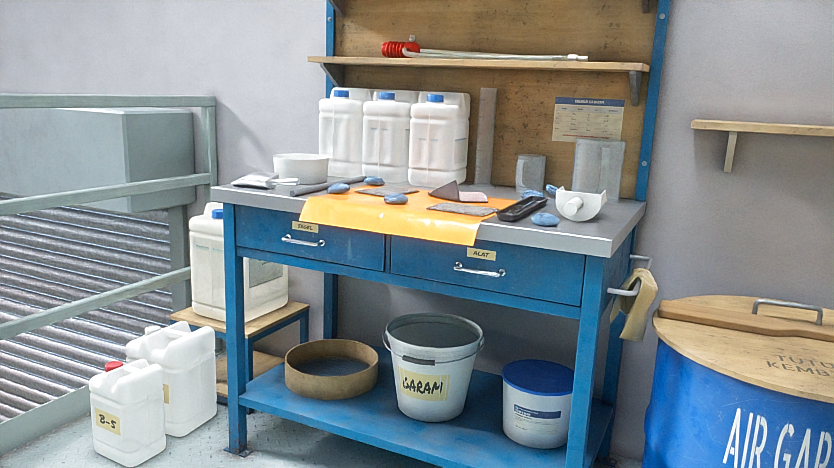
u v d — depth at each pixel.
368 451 2.049
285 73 2.370
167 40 2.585
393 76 2.146
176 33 2.558
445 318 2.015
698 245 1.863
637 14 1.789
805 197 1.725
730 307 1.672
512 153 2.017
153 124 2.419
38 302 3.320
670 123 1.835
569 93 1.908
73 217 3.079
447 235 1.481
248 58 2.429
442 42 2.049
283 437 2.109
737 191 1.793
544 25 1.903
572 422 1.495
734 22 1.722
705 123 1.642
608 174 1.902
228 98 2.506
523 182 2.019
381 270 1.650
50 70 2.913
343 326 2.468
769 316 1.615
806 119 1.692
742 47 1.724
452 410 1.853
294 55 2.338
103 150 2.373
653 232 1.910
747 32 1.713
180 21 2.538
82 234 3.074
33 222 3.220
